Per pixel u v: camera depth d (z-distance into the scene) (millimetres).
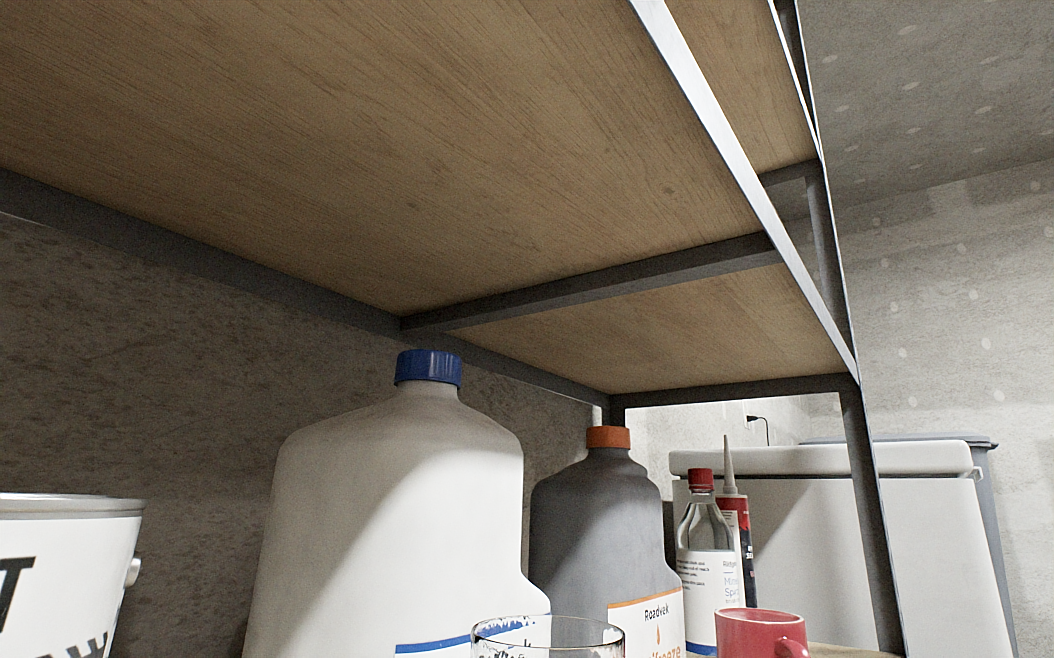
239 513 550
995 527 1902
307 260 563
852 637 948
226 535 536
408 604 268
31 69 319
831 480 1032
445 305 680
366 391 703
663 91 323
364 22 282
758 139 1034
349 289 637
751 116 974
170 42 297
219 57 306
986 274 3270
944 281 3381
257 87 328
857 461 901
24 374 434
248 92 332
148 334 510
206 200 454
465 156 388
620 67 306
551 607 468
